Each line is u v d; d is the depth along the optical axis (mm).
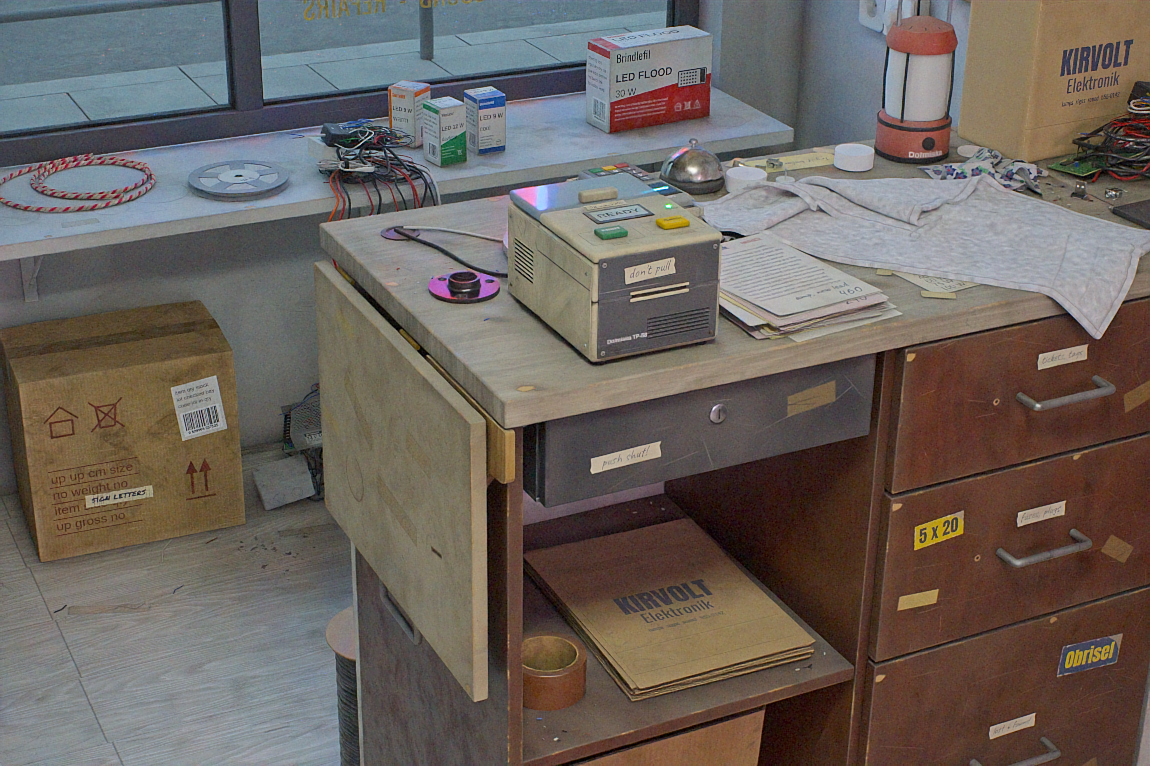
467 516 1964
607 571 2427
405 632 2242
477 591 1995
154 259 3581
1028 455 2241
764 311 2036
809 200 2346
